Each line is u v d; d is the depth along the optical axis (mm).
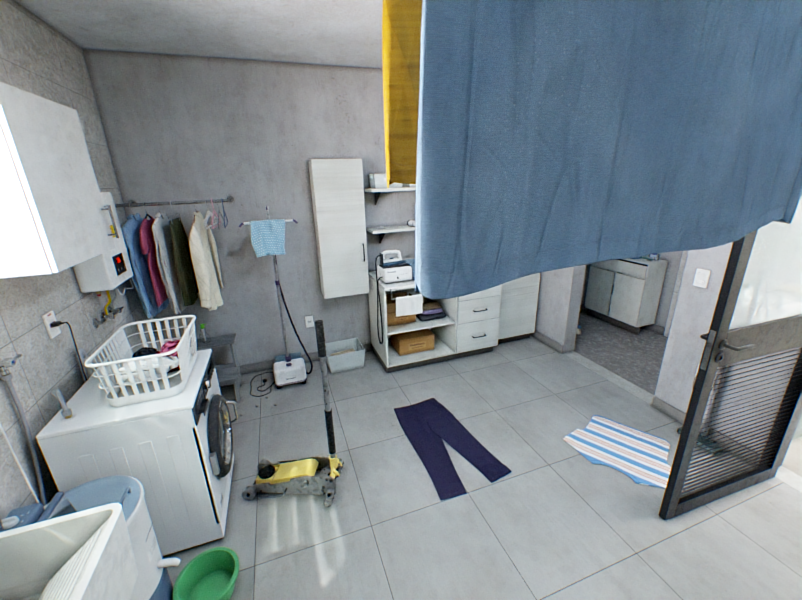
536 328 3996
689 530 1829
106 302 2291
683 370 2545
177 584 1552
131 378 1560
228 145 2880
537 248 260
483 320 3511
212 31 2228
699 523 1863
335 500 2066
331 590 1613
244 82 2793
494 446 2438
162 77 2618
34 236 1285
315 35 2340
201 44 2429
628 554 1724
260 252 2848
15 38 1753
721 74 276
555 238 261
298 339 3245
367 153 3259
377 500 2057
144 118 2653
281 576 1677
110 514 1083
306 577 1669
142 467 1600
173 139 2748
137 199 2783
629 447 2384
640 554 1722
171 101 2677
